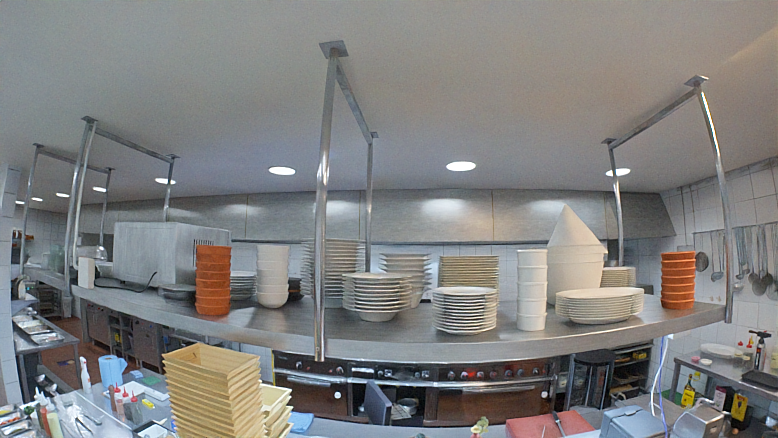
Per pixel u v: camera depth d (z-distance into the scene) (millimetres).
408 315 907
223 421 479
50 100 629
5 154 928
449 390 2425
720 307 495
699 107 762
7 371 926
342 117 1138
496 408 2342
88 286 760
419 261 1034
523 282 675
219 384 495
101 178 1938
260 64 750
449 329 659
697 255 1702
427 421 2417
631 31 490
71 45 439
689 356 1348
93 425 852
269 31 614
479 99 965
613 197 2350
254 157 1736
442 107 1043
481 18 574
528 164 1811
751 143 877
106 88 688
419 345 604
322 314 617
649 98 753
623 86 731
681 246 1965
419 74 835
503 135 1379
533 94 890
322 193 647
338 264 999
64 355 2491
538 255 663
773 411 679
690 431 610
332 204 2693
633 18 447
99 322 3192
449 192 2581
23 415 585
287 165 1929
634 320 590
